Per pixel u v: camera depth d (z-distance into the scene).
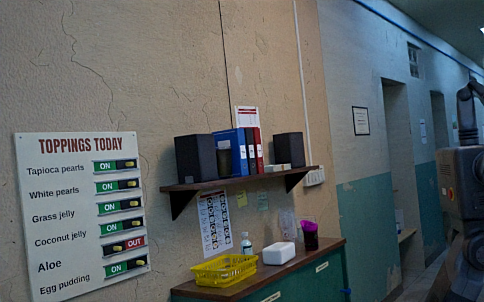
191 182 1.754
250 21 2.389
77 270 1.434
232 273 1.718
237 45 2.274
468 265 1.493
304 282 2.075
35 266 1.324
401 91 4.714
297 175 2.489
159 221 1.749
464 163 1.410
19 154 1.313
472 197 1.407
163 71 1.833
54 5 1.460
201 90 2.016
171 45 1.884
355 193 3.347
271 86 2.505
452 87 6.630
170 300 1.761
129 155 1.641
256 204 2.292
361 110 3.575
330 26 3.227
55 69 1.444
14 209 1.301
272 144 2.466
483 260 1.428
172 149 1.838
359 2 3.688
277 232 2.431
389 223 3.902
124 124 1.649
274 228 2.410
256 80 2.390
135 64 1.715
